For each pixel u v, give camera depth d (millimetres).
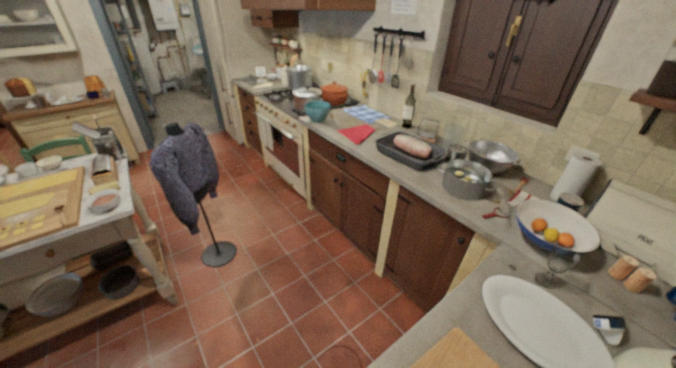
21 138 2571
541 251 941
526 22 1229
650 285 814
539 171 1339
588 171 1059
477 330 702
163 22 5077
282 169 2687
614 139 1049
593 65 1030
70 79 2617
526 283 799
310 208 2479
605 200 952
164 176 1298
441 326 713
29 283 1516
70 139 1735
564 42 1145
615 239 907
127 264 1677
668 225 831
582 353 639
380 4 1779
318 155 2006
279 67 2968
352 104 2361
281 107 2309
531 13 1199
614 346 656
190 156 1474
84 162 1483
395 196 1462
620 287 809
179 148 1395
